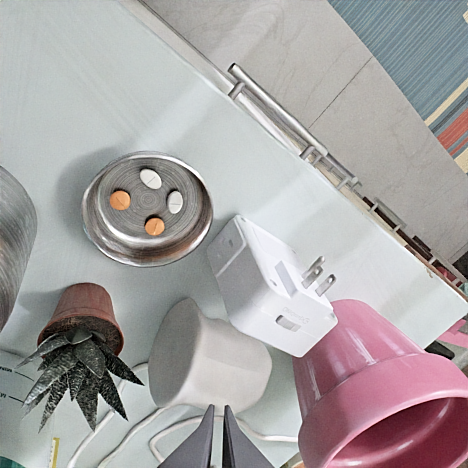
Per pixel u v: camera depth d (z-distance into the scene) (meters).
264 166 0.288
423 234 1.575
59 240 0.281
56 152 0.249
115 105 0.243
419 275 0.390
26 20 0.211
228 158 0.278
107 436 0.408
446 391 0.269
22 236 0.228
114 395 0.260
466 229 1.616
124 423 0.403
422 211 1.510
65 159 0.253
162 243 0.296
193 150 0.269
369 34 1.112
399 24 1.117
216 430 0.447
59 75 0.228
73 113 0.240
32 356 0.234
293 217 0.318
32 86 0.227
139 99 0.244
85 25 0.218
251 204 0.302
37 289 0.298
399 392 0.269
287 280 0.247
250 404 0.315
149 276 0.315
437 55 1.191
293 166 0.294
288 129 1.209
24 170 0.251
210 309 0.349
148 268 0.311
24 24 0.211
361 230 0.342
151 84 0.241
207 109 0.257
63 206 0.269
